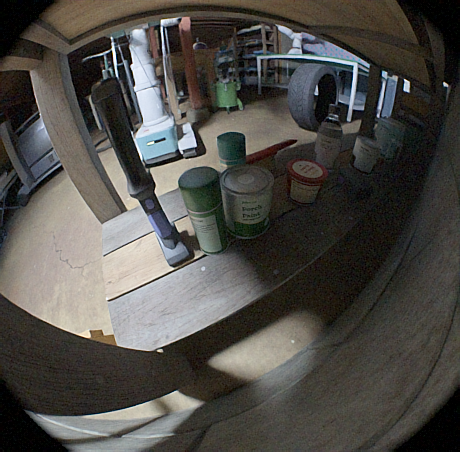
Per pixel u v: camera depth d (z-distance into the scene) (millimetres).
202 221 284
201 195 244
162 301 300
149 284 324
